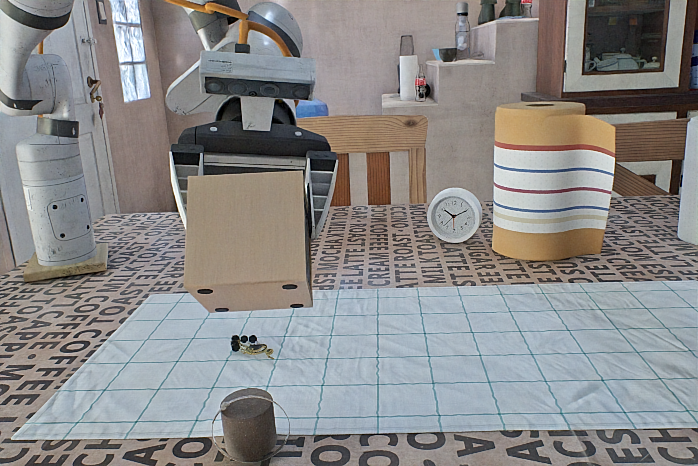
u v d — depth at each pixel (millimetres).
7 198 2118
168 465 510
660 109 2392
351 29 3524
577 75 2380
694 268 889
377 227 1176
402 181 2976
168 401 605
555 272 899
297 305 451
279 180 416
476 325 738
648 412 549
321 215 457
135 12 3325
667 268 894
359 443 526
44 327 794
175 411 587
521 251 957
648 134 1346
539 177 914
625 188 1377
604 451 501
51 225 963
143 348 720
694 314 739
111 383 644
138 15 3366
